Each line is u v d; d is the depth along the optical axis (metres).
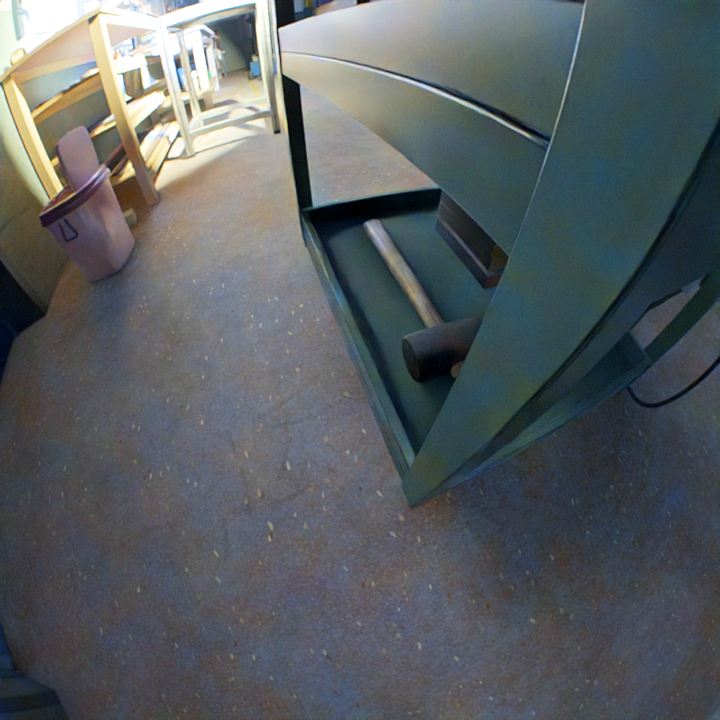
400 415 0.360
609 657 0.271
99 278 0.722
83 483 0.425
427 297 0.410
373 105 0.116
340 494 0.460
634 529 0.399
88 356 0.581
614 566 0.369
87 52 0.544
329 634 0.343
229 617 0.344
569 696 0.244
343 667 0.313
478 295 0.458
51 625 0.236
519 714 0.242
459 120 0.072
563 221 0.053
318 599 0.373
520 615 0.348
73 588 0.305
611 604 0.331
